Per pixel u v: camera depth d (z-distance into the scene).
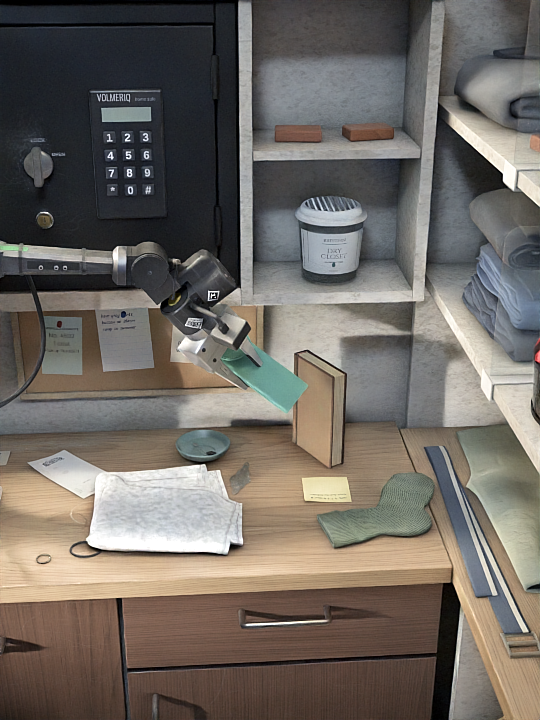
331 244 1.581
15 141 1.456
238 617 1.511
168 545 1.491
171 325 1.754
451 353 1.794
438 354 1.793
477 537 1.533
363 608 1.522
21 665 1.516
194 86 1.442
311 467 1.725
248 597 1.496
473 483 1.653
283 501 1.629
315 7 1.555
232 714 1.590
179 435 1.824
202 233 1.536
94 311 1.732
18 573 1.457
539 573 1.424
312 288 1.608
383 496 1.624
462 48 1.568
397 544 1.523
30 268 1.406
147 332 1.755
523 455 1.745
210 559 1.488
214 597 1.492
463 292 1.591
